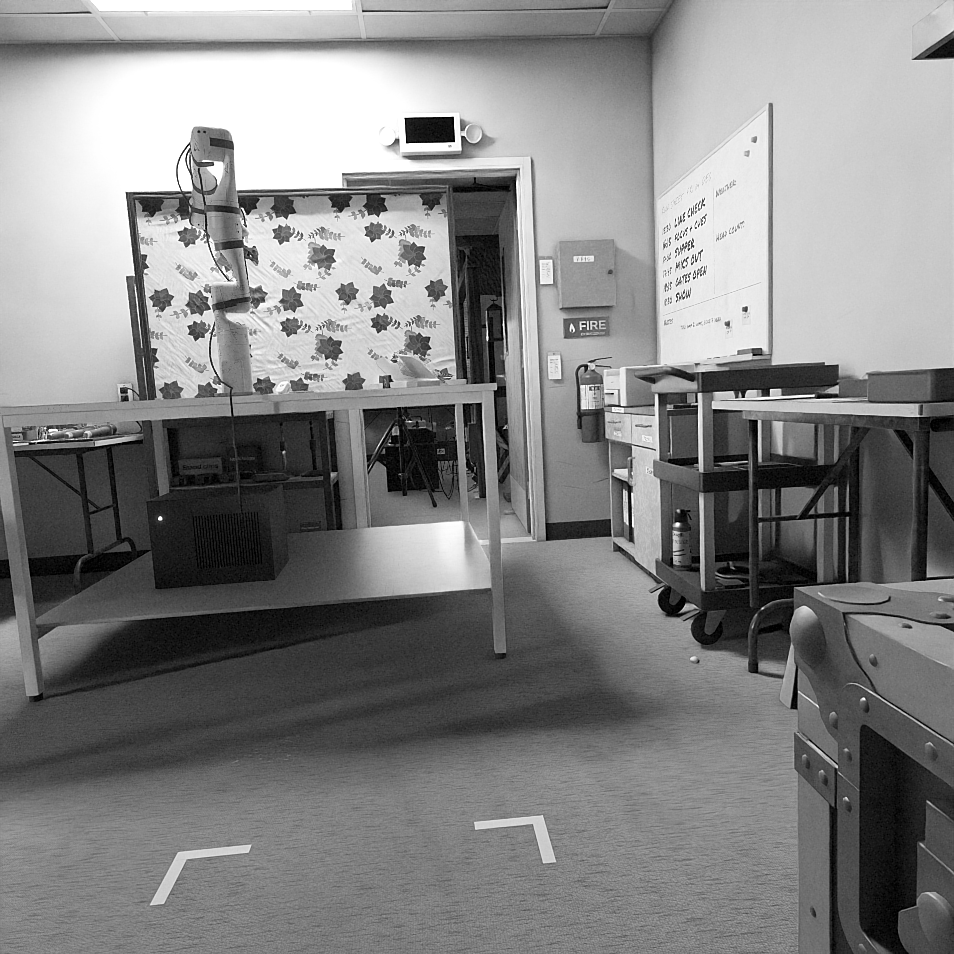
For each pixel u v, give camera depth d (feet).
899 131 6.142
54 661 7.948
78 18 10.676
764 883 3.874
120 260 11.780
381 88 11.804
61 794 5.162
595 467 12.834
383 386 8.605
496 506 7.108
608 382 11.149
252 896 3.981
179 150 11.661
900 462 6.370
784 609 8.402
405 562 8.631
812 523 7.885
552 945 3.518
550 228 12.286
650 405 10.726
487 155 12.062
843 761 1.053
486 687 6.612
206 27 11.047
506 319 15.157
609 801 4.700
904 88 6.055
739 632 7.712
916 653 0.893
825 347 7.429
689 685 6.429
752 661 6.618
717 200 9.736
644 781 4.915
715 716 5.812
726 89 9.366
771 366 6.966
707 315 10.293
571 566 10.942
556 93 12.039
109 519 12.243
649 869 4.027
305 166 11.846
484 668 7.069
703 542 7.101
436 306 10.967
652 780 4.923
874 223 6.535
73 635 8.843
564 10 11.090
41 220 11.614
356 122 11.833
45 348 11.843
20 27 10.829
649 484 9.417
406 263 10.848
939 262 5.762
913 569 4.333
